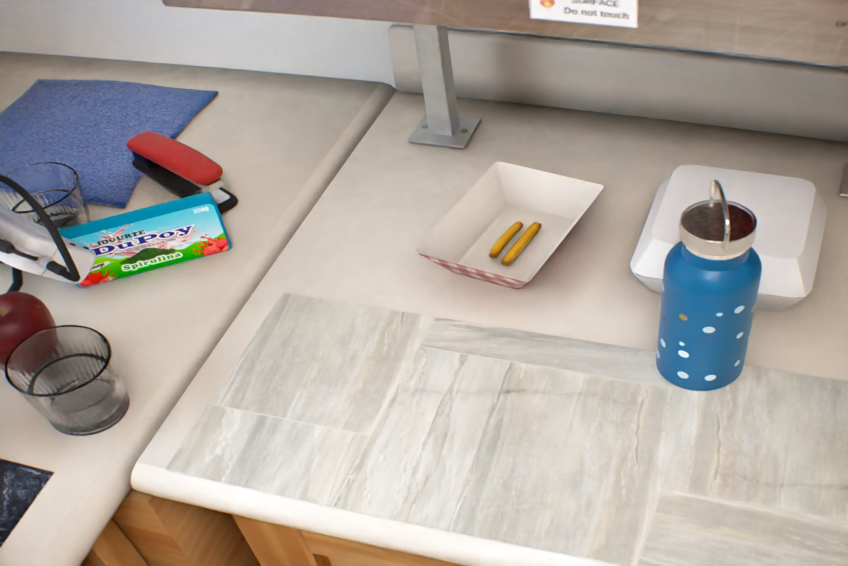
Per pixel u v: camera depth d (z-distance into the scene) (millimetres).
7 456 958
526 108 1263
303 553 997
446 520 872
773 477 871
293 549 996
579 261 1073
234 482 917
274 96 1327
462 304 1045
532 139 1220
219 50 1366
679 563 822
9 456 958
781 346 971
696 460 891
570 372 972
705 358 900
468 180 1177
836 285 1019
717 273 829
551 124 1237
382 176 1195
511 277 1065
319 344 1023
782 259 944
